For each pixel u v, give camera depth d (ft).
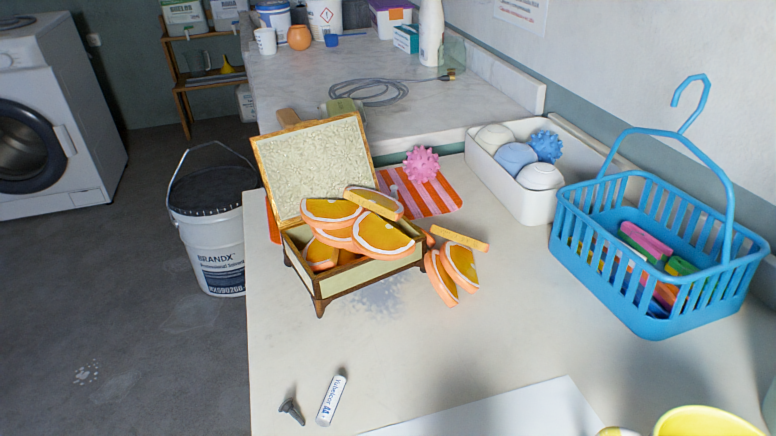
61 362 5.337
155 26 9.860
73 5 9.298
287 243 1.949
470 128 2.762
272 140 1.981
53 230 7.550
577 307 1.833
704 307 1.643
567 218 1.913
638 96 2.301
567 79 2.817
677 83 2.068
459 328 1.775
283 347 1.742
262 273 2.091
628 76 2.339
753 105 1.761
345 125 2.111
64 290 6.346
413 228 1.976
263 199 2.605
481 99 3.396
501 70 3.427
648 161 2.318
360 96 3.566
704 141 1.993
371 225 1.906
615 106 2.468
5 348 5.550
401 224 2.076
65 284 6.446
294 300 1.941
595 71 2.565
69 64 7.398
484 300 1.889
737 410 1.451
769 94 1.697
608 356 1.639
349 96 3.473
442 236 2.072
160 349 5.423
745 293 1.696
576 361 1.628
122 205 8.079
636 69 2.280
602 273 1.786
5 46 6.298
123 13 9.589
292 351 1.724
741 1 1.729
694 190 2.089
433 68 4.035
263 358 1.704
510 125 2.827
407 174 2.744
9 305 6.156
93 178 7.695
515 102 3.318
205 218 5.372
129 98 10.455
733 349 1.637
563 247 1.985
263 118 3.303
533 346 1.690
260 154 1.965
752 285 1.834
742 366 1.579
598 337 1.708
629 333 1.717
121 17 9.616
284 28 4.821
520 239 2.201
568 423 1.439
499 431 1.429
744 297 1.709
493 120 3.083
